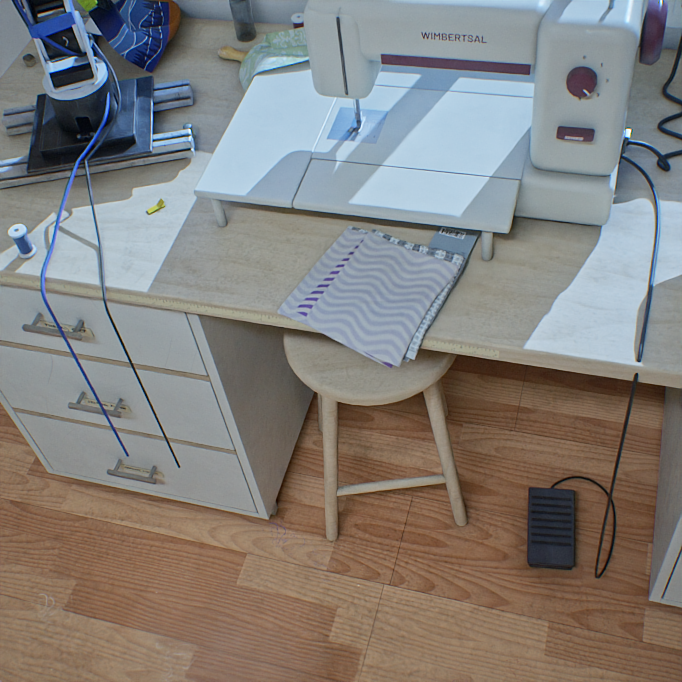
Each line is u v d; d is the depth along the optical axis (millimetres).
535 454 1859
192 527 1843
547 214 1196
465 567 1726
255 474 1649
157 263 1253
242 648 1677
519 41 1047
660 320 1097
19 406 1688
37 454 1834
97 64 1350
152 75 1533
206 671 1658
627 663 1584
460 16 1047
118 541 1843
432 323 1133
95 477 1842
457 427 1920
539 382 1967
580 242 1190
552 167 1151
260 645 1676
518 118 1237
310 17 1099
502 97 1269
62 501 1916
